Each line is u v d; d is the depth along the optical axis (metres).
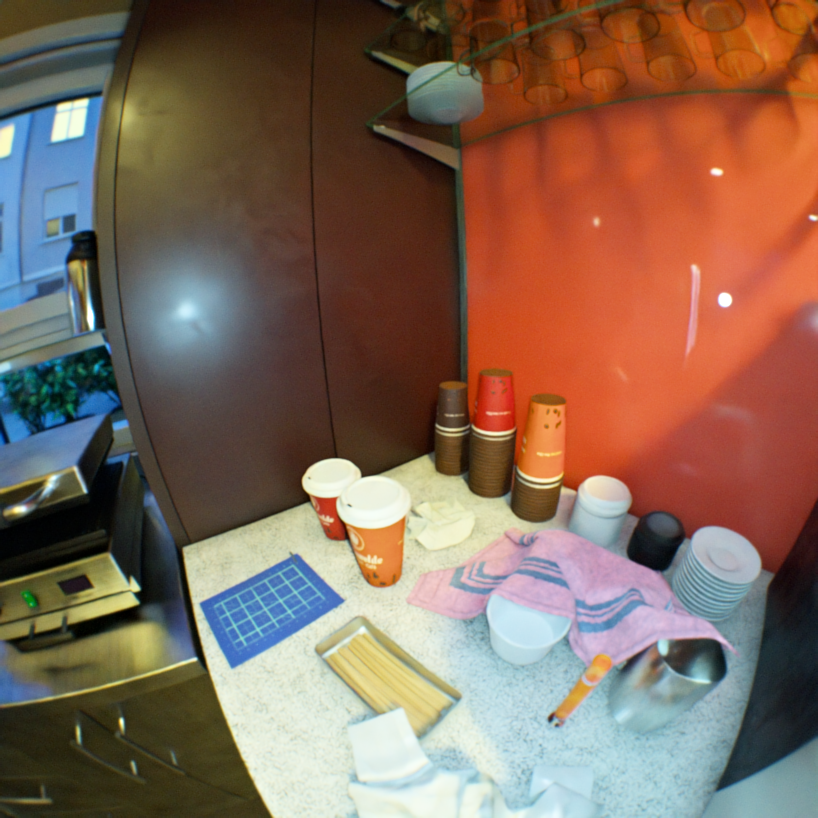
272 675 0.287
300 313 0.537
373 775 0.168
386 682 0.284
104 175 0.271
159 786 0.260
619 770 0.149
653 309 0.428
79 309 0.473
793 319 0.248
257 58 0.329
